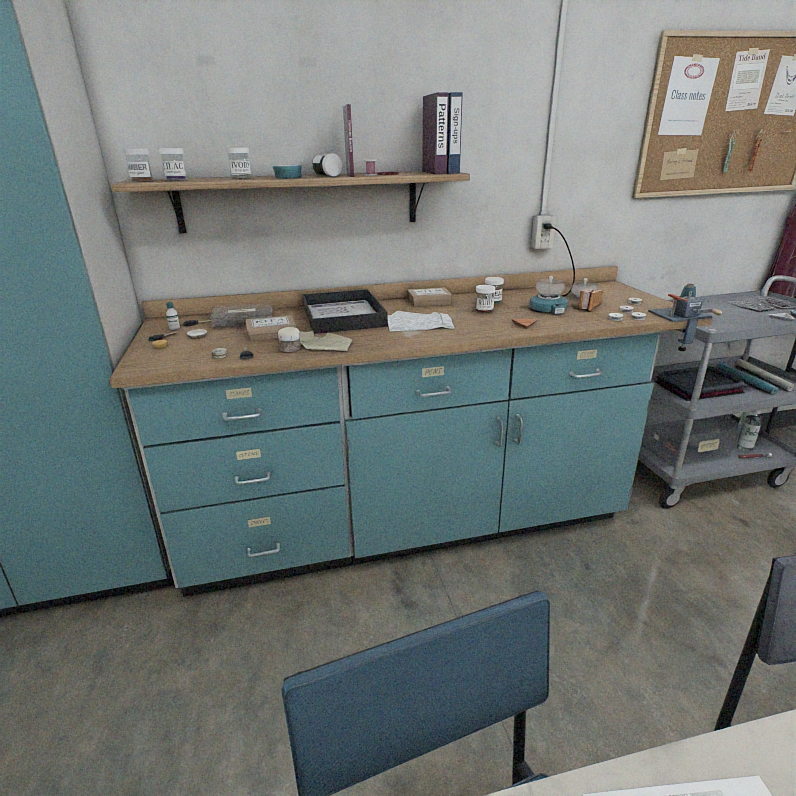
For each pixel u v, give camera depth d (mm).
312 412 1627
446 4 1718
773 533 2134
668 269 2321
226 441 1600
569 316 1831
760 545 2074
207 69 1641
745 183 2222
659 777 651
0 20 1151
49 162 1271
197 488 1642
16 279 1356
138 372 1446
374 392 1648
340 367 1607
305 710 686
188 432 1560
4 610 1817
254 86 1687
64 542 1689
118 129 1651
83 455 1586
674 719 1468
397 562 2014
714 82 2016
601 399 1868
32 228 1318
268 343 1636
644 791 635
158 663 1647
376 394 1653
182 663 1645
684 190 2170
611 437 1952
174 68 1621
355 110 1780
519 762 965
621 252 2233
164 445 1561
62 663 1656
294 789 1325
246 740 1433
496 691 806
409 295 2015
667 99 2000
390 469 1781
